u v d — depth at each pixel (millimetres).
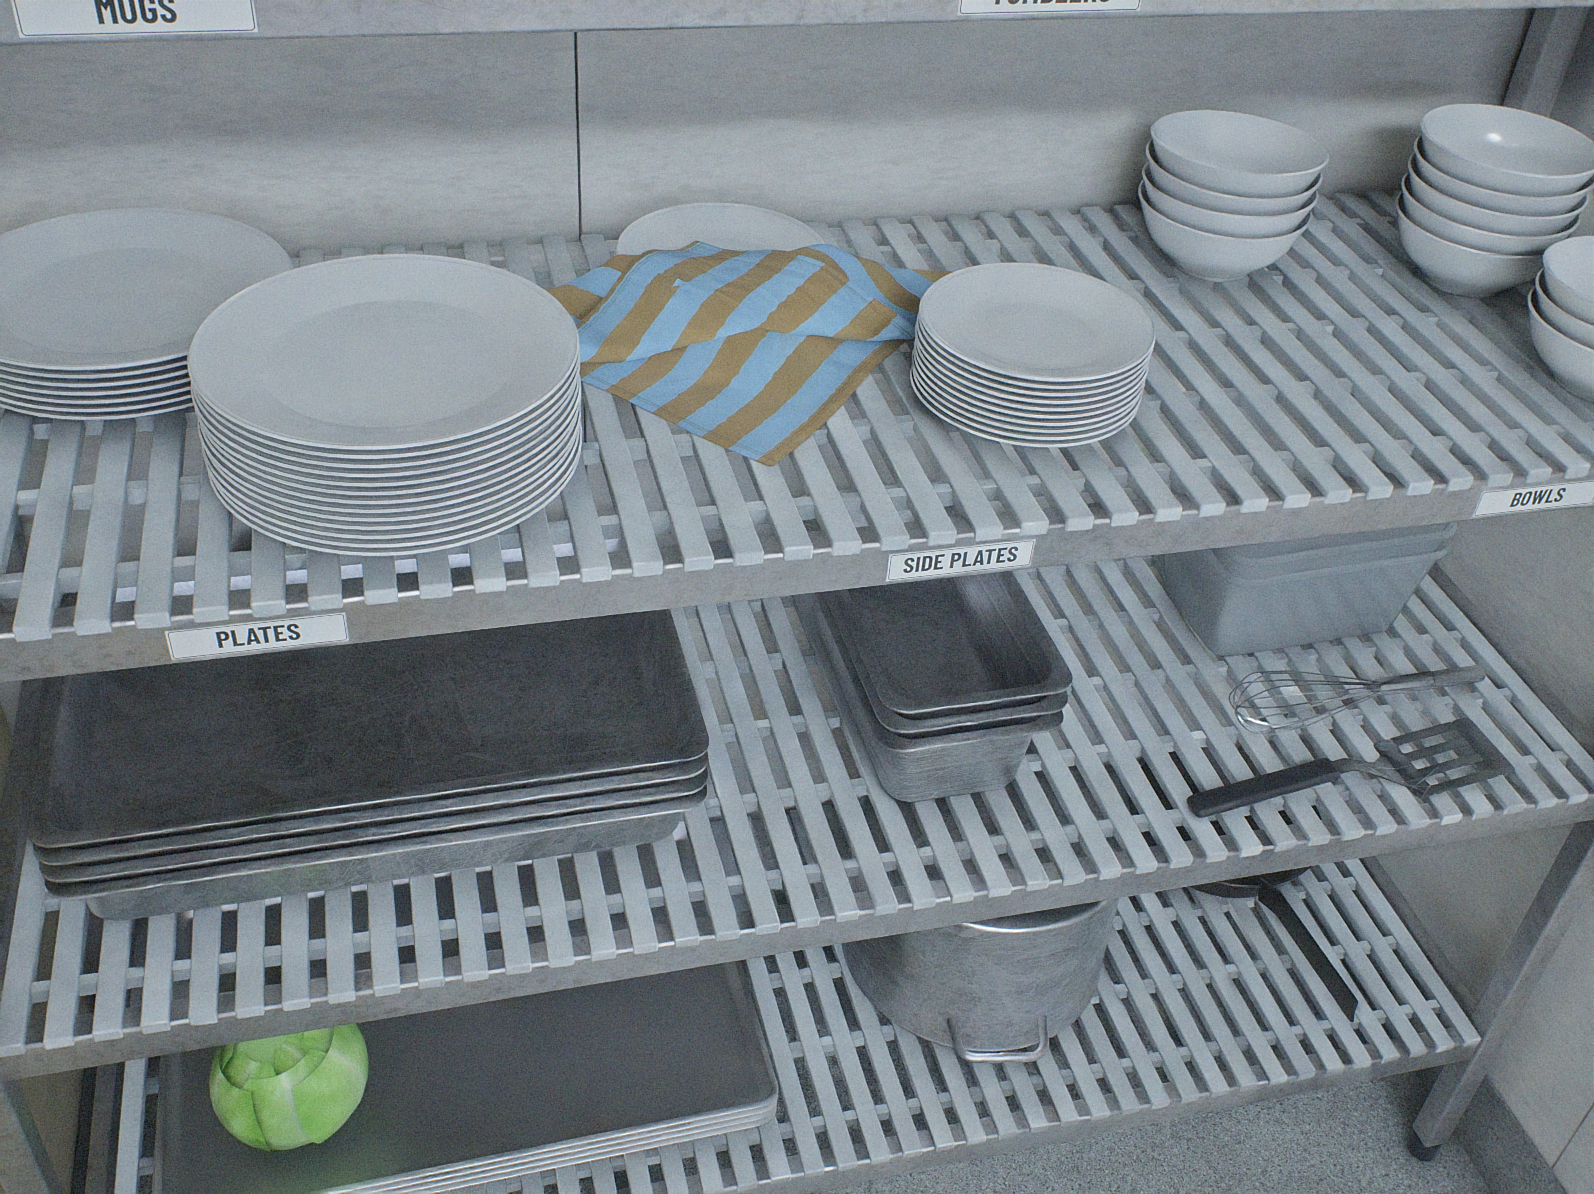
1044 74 1459
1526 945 1693
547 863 1371
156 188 1322
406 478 990
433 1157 1547
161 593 1003
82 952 1272
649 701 1447
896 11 866
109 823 1295
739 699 1550
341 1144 1552
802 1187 1617
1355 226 1547
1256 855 1451
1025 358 1182
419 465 993
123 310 1183
